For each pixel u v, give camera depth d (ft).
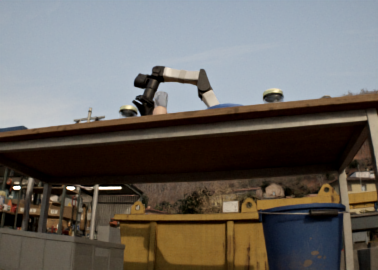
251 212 7.105
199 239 7.320
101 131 3.491
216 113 3.044
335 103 2.747
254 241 6.956
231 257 6.860
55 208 14.903
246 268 6.758
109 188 29.452
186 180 4.906
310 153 4.009
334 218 2.858
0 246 3.589
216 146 3.833
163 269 7.249
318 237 2.766
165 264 7.287
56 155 4.385
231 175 4.738
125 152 4.139
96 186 8.308
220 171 4.811
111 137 3.442
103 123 3.372
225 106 3.200
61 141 3.624
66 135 3.638
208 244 7.215
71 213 15.057
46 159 4.598
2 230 3.665
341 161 4.059
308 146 3.769
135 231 7.826
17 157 4.588
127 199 31.814
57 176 5.574
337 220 2.878
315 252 2.725
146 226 7.803
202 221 7.477
